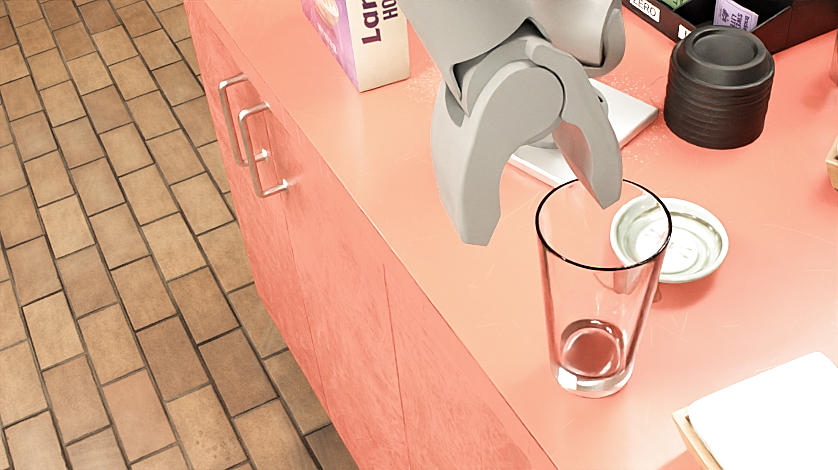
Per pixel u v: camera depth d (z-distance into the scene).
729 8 1.005
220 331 1.941
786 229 0.815
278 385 1.833
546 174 0.869
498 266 0.809
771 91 0.958
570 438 0.681
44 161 2.391
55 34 2.844
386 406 1.194
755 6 1.023
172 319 1.973
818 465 0.620
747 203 0.842
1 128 2.512
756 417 0.651
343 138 0.948
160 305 2.004
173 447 1.743
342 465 1.694
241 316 1.967
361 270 1.047
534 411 0.701
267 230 1.492
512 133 0.551
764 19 1.018
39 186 2.320
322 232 1.149
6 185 2.334
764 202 0.842
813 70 0.980
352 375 1.315
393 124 0.959
